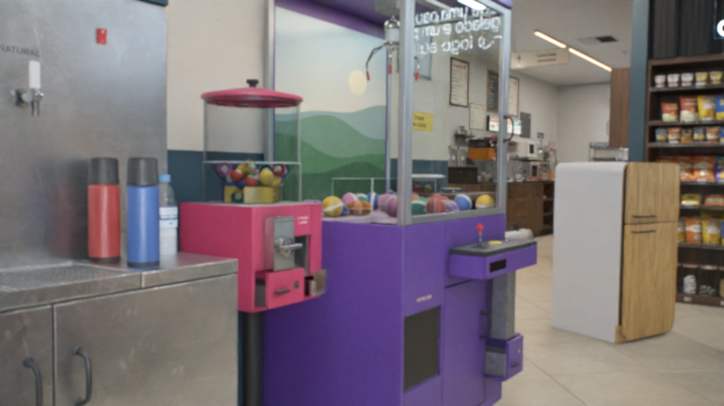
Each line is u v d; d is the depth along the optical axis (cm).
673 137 522.9
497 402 292.8
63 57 161.2
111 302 142.2
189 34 215.4
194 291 161.0
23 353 126.9
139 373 148.9
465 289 249.3
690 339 408.5
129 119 177.1
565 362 355.6
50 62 158.5
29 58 154.3
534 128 1181.1
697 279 551.6
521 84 1122.2
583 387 314.6
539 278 634.8
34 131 156.0
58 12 159.7
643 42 528.0
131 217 153.3
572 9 677.9
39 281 139.3
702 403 294.9
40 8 156.0
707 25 502.5
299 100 206.7
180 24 212.2
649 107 530.2
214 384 167.7
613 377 330.6
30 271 153.5
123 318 144.8
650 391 310.1
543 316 468.0
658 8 522.1
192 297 160.6
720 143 501.0
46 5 157.2
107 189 161.4
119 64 173.9
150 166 153.8
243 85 236.2
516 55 790.0
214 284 166.3
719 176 506.0
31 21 154.4
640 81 530.4
